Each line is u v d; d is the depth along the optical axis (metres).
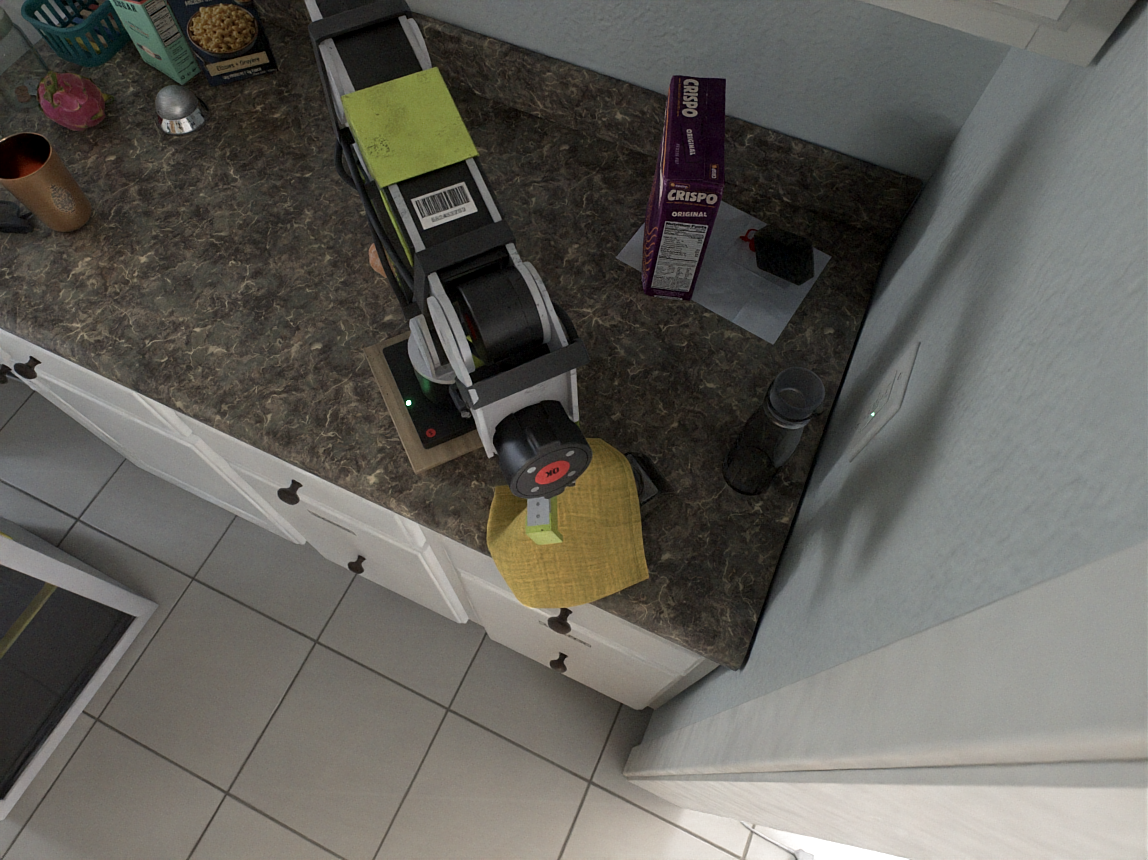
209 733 1.595
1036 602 0.248
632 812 1.537
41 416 1.910
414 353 0.835
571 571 0.793
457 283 0.530
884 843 0.530
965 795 0.286
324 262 1.000
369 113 0.504
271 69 1.146
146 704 1.618
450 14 1.048
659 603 0.810
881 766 0.339
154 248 1.008
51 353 1.018
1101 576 0.219
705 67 0.943
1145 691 0.182
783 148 0.971
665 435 0.896
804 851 1.510
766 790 0.573
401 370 0.903
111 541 1.771
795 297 0.982
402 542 1.085
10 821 1.521
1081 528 0.268
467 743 1.590
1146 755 0.187
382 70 0.517
